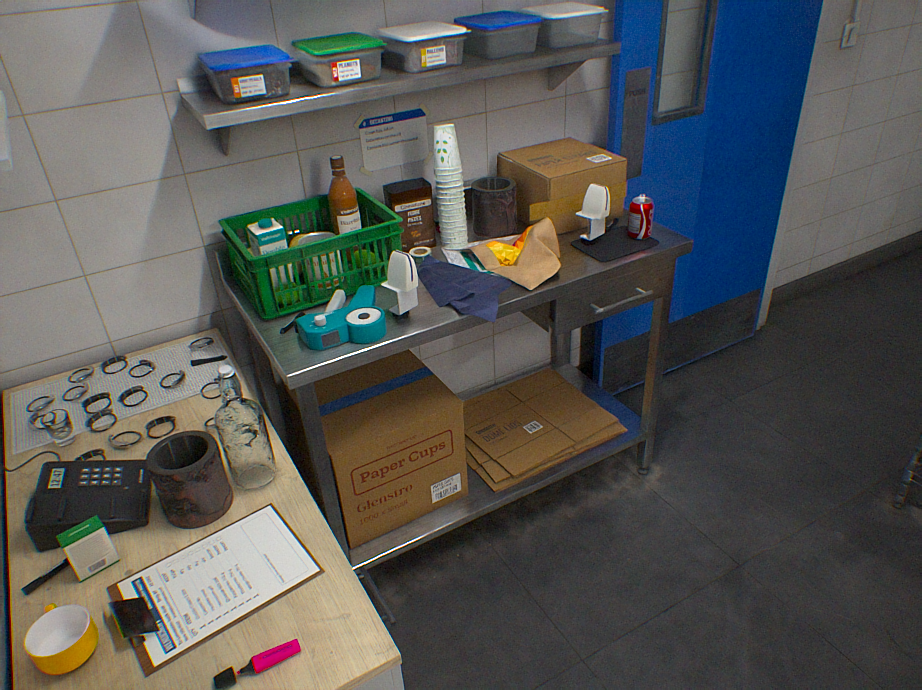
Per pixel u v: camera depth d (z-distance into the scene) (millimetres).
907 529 2253
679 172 2499
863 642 1934
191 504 1355
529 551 2253
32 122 1600
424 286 1859
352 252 1783
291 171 1949
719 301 2966
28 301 1766
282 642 1164
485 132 2200
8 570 1380
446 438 2031
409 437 1953
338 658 1134
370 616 1197
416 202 1967
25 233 1694
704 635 1975
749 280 3005
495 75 1848
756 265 2981
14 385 1841
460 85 2085
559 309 1889
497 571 2193
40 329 1810
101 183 1727
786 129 2680
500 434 2387
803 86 2617
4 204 1645
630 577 2150
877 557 2168
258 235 1698
